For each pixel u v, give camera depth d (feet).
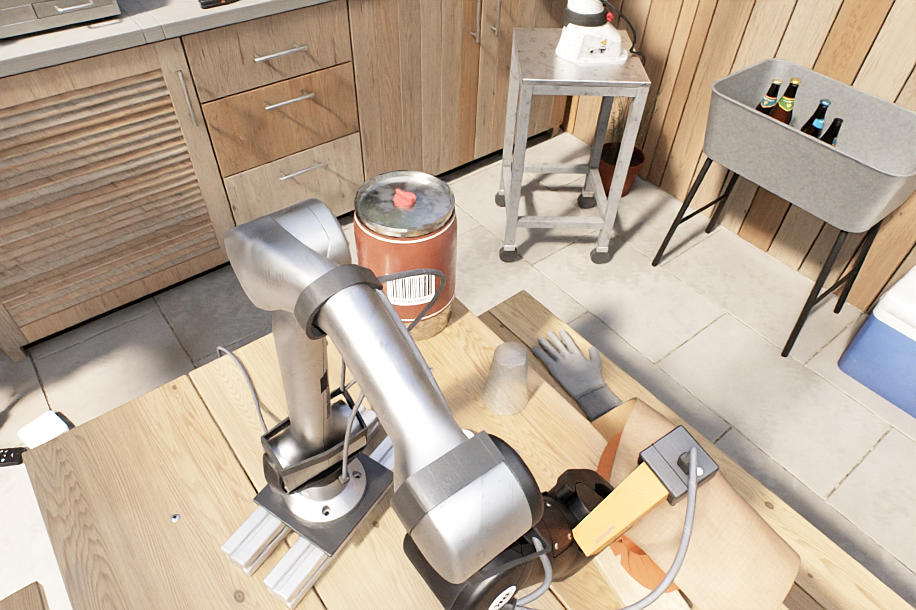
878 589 3.556
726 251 8.020
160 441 2.974
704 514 1.898
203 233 6.835
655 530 1.936
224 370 3.282
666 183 8.819
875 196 5.327
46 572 4.962
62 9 4.982
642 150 8.948
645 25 8.006
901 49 5.894
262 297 1.409
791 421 6.202
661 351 6.796
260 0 5.764
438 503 1.121
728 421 6.179
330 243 1.458
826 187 5.615
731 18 7.064
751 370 6.646
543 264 7.737
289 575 2.449
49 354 6.511
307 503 2.548
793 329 6.569
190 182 6.409
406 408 1.214
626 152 6.589
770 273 7.747
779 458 5.901
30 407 6.039
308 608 2.469
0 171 5.270
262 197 7.030
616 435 2.274
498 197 8.410
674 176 8.654
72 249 6.037
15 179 5.368
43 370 6.356
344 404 2.443
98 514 2.712
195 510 2.738
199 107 5.976
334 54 6.544
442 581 1.314
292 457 2.278
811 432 6.118
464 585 1.281
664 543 1.913
